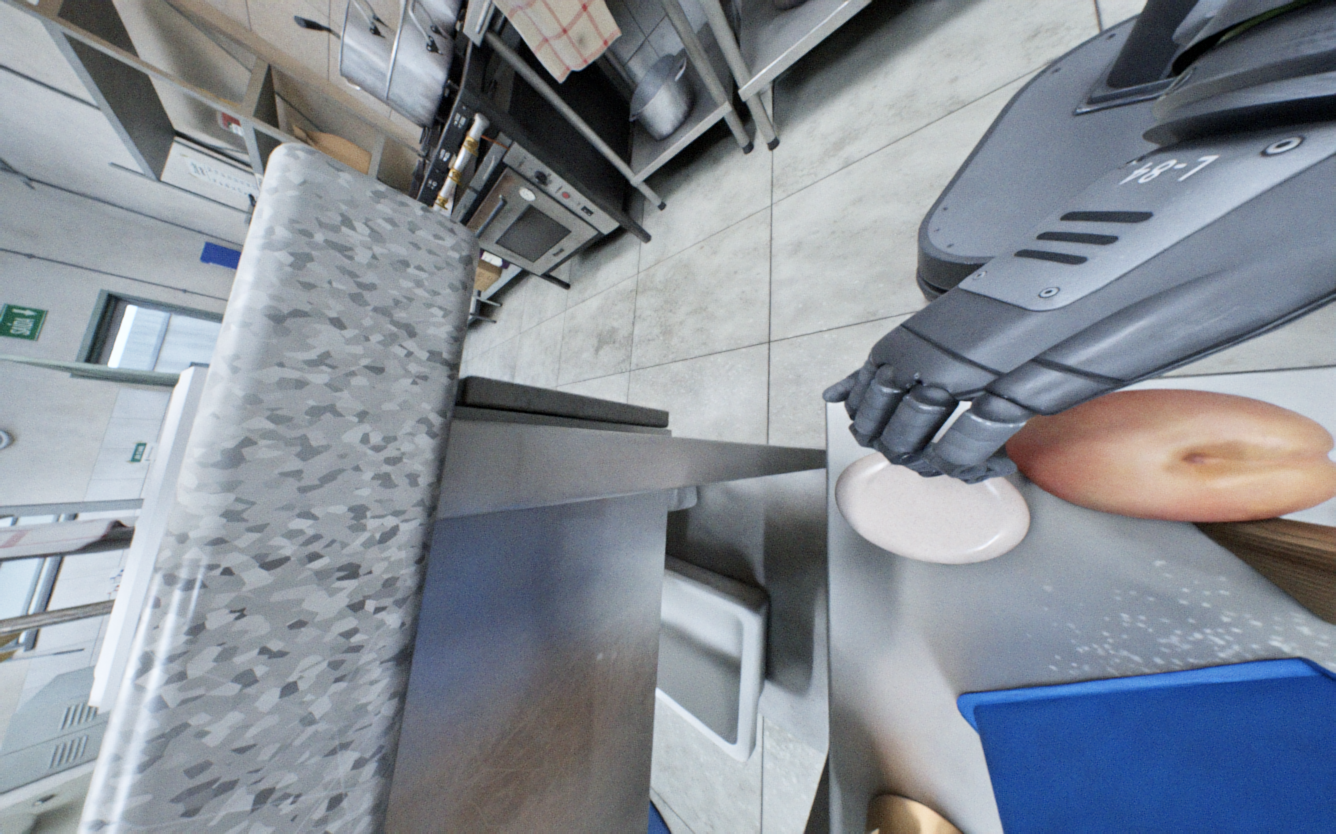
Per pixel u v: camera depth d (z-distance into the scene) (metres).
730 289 1.068
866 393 0.121
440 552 0.106
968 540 0.140
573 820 0.141
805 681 0.569
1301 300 0.051
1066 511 0.171
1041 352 0.072
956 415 0.206
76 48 0.965
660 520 0.197
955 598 0.194
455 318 0.062
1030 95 0.456
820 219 0.891
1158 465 0.114
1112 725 0.137
